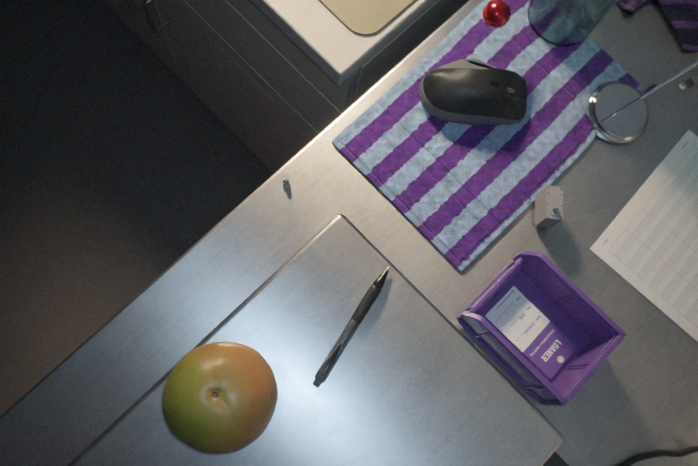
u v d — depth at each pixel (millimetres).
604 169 861
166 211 1699
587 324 779
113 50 1794
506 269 802
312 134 1176
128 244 1671
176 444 664
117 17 1818
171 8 1282
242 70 1218
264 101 1254
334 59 847
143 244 1674
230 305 782
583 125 869
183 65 1540
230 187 1727
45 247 1653
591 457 772
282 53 1005
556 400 731
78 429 737
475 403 696
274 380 630
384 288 718
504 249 825
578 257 830
